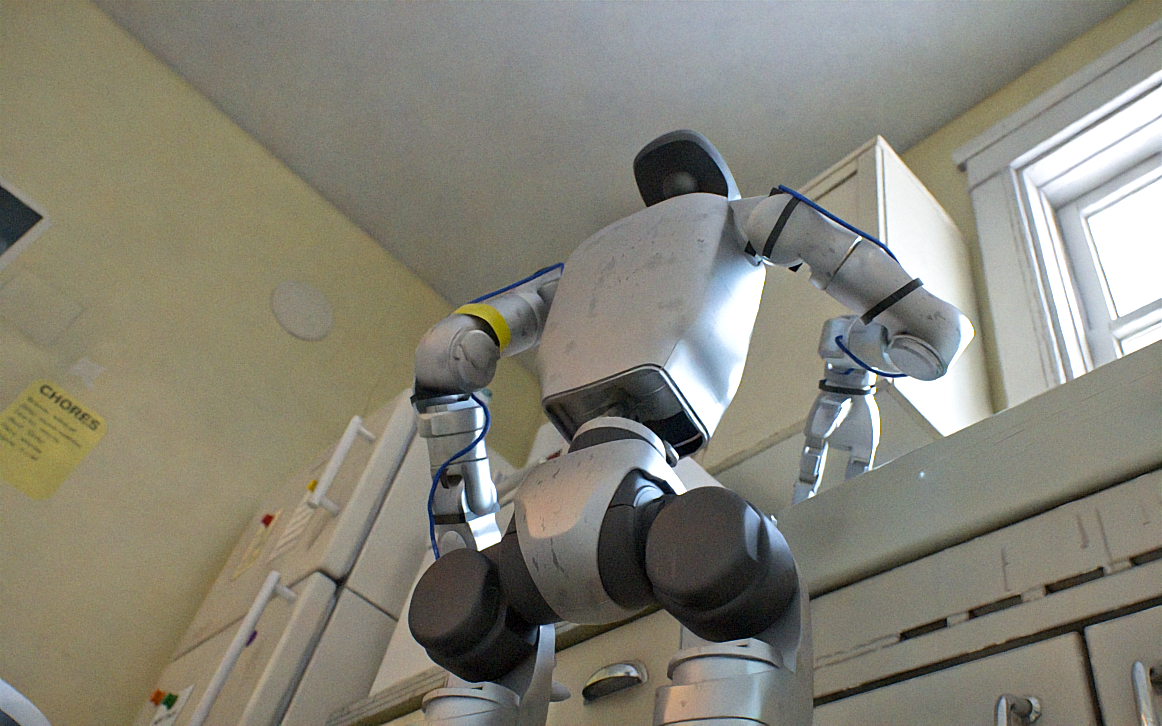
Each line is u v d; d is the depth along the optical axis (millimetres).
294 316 2906
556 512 747
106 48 2883
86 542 2201
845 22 2498
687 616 670
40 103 2640
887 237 1807
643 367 835
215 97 3059
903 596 842
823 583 914
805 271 1939
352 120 3009
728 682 608
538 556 740
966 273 2059
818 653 874
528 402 3483
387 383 3055
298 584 1752
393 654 1657
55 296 2418
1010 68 2488
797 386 1691
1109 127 2104
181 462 2450
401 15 2743
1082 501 766
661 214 1000
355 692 1670
